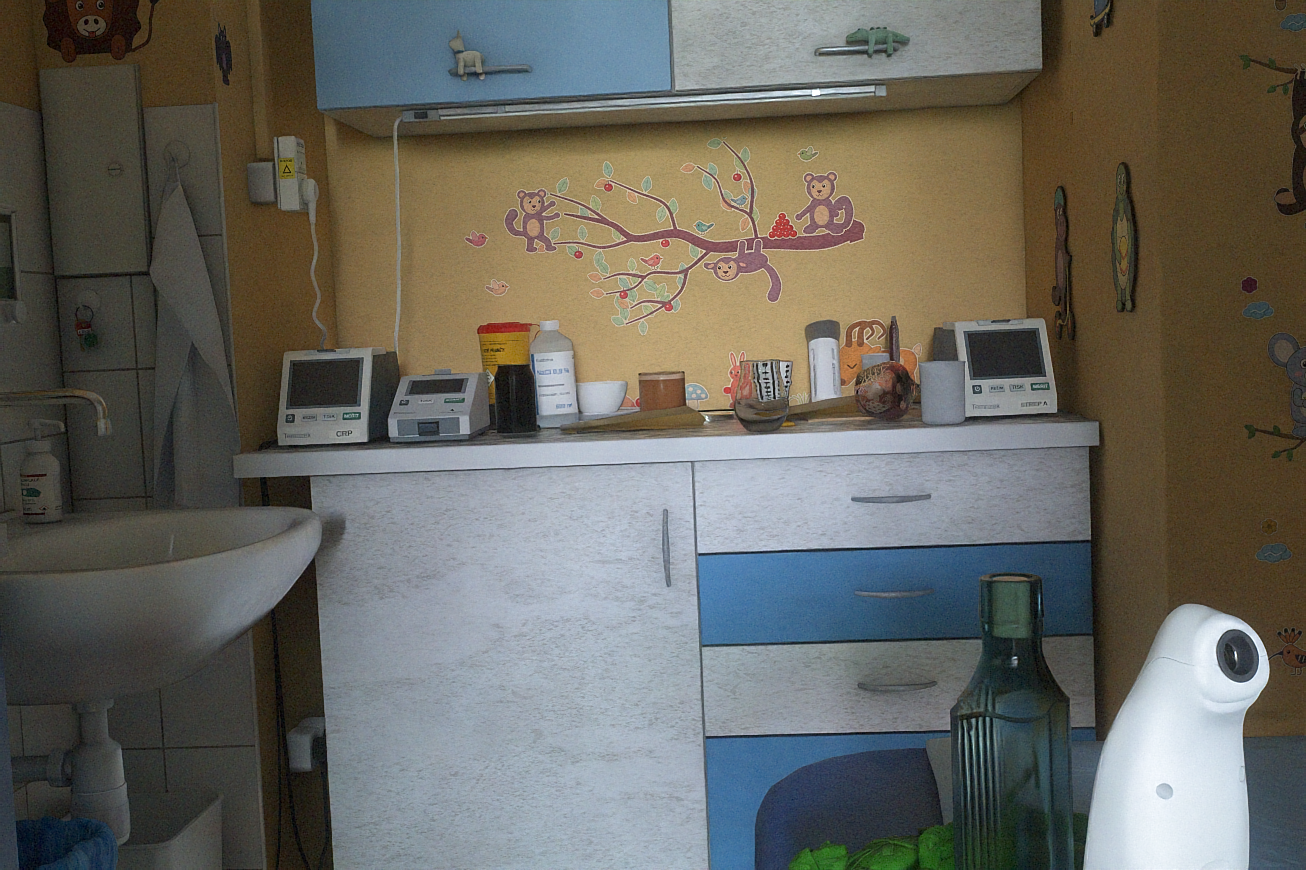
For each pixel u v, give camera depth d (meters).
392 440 2.430
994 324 2.455
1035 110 2.714
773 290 2.912
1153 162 1.926
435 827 2.405
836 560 2.331
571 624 2.365
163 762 2.437
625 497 2.344
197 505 2.333
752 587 2.342
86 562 2.054
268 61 2.547
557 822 2.391
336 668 2.395
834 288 2.905
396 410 2.447
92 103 2.349
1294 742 0.801
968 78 2.513
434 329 2.961
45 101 2.354
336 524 2.377
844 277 2.902
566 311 2.942
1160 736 0.443
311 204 2.507
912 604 2.328
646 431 2.475
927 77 2.496
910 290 2.896
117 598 1.623
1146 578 2.044
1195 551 1.942
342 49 2.536
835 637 2.340
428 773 2.399
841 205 2.891
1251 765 0.767
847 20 2.479
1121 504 2.171
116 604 1.624
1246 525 1.936
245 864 2.440
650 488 2.341
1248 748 0.793
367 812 2.410
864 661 2.340
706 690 2.360
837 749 2.353
